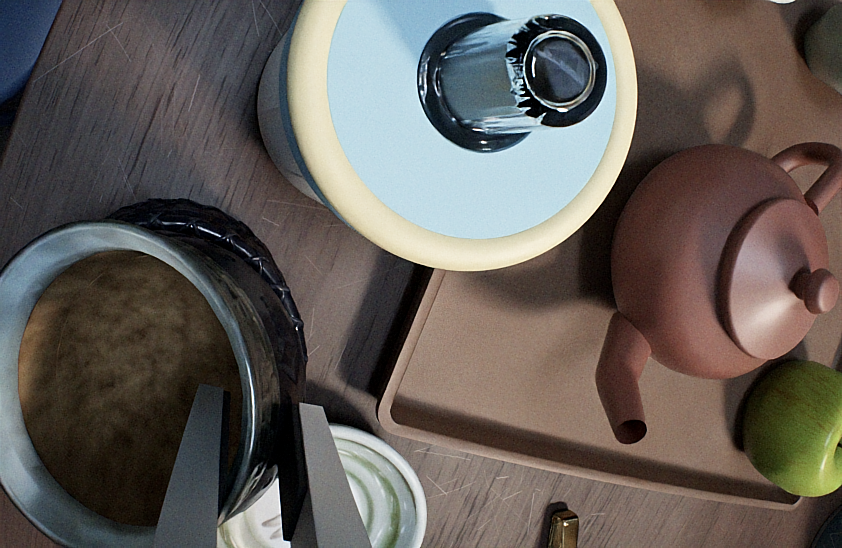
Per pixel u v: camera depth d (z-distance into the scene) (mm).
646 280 236
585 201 139
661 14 271
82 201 214
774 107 305
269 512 253
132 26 207
